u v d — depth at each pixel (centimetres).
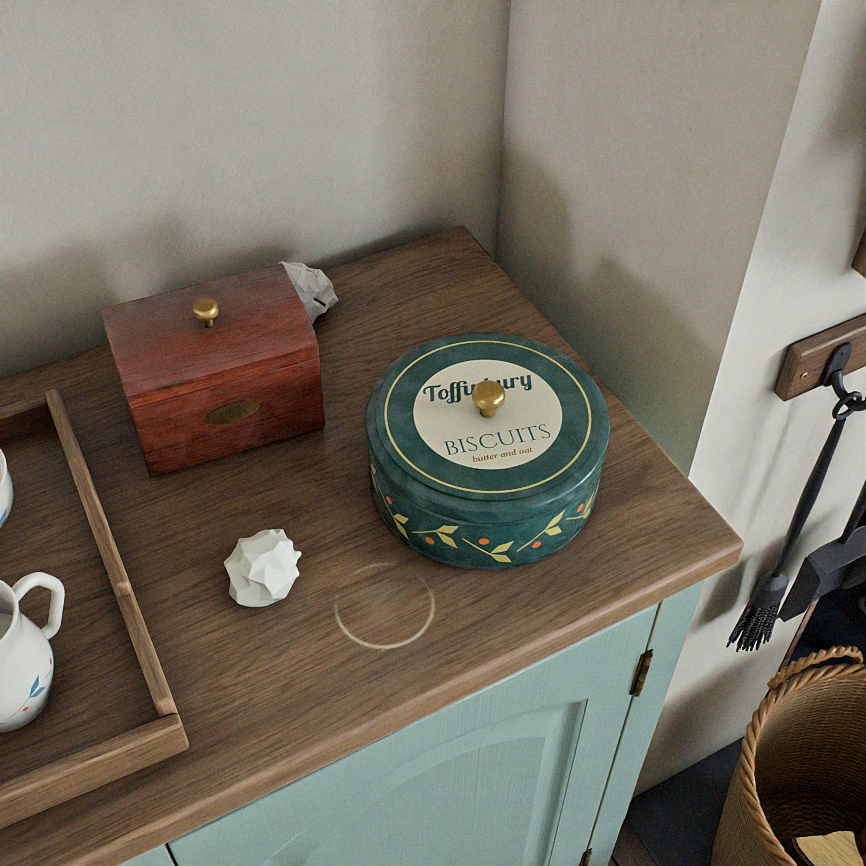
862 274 89.0
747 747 132.7
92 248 95.6
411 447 81.5
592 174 97.5
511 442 81.9
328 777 81.0
